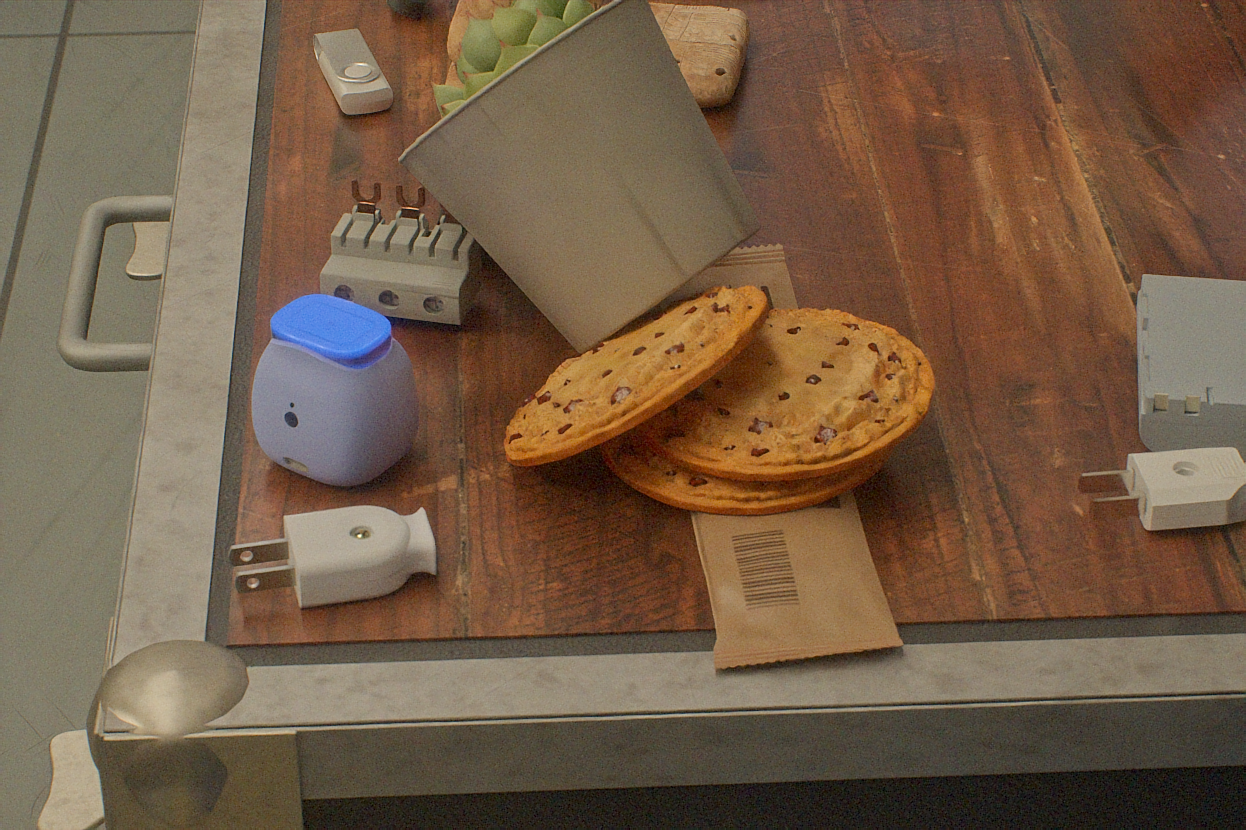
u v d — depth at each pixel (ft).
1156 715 2.571
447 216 3.056
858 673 2.585
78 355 3.227
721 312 2.769
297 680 2.576
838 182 3.319
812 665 2.594
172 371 2.990
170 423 2.911
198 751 2.524
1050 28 3.644
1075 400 2.948
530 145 2.822
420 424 2.911
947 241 3.210
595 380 2.780
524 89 2.809
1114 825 2.646
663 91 2.871
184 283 3.133
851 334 2.874
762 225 3.238
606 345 2.879
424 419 2.918
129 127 7.336
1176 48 3.599
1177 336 2.924
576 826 2.611
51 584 5.765
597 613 2.657
